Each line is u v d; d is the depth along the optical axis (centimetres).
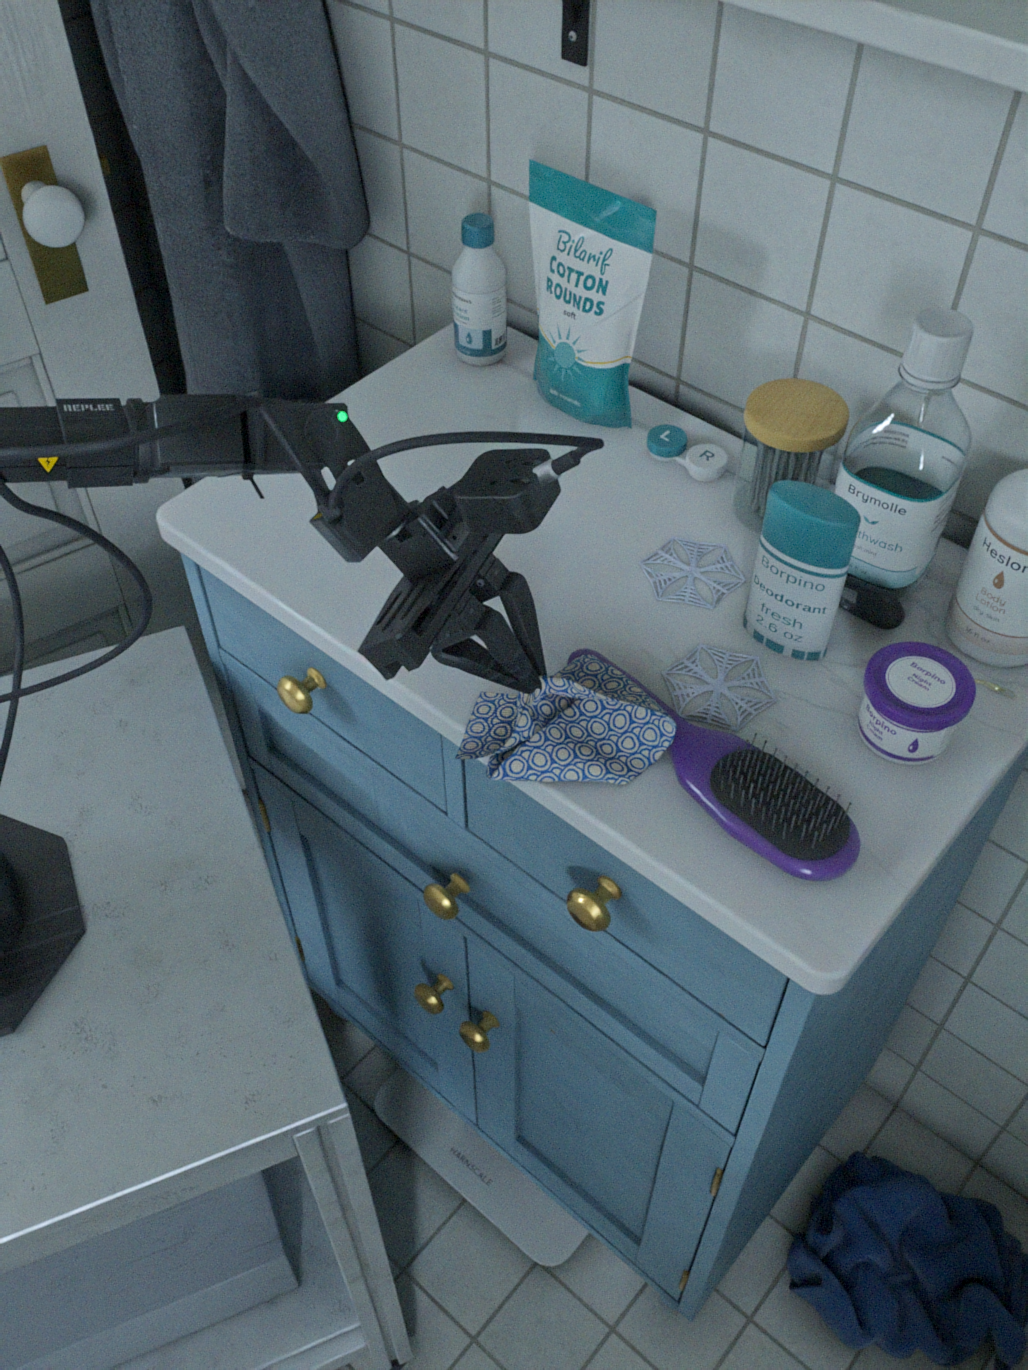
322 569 92.6
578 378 100.7
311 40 104.2
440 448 101.9
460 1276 140.4
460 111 106.0
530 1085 121.7
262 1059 84.5
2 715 104.8
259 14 99.9
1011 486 78.3
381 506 71.2
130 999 87.5
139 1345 119.7
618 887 83.2
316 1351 123.0
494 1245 142.6
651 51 90.0
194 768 100.9
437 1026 128.2
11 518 133.0
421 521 71.3
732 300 98.2
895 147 81.9
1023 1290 136.3
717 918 74.0
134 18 102.9
